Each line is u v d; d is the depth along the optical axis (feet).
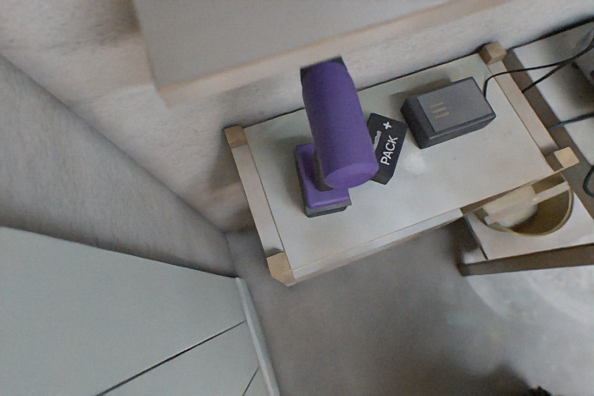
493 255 3.793
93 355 0.887
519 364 3.930
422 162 1.947
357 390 3.867
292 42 0.688
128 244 1.532
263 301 4.176
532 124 2.016
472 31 1.975
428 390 3.858
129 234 1.577
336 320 4.099
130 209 1.685
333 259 2.893
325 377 3.912
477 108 1.880
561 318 4.077
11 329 0.679
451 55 2.150
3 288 0.692
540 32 2.297
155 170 2.189
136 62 1.325
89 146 1.480
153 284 1.405
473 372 3.909
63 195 1.169
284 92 1.883
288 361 3.968
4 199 0.909
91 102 1.438
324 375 3.918
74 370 0.805
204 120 1.861
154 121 1.711
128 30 1.184
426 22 0.750
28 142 1.086
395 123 1.850
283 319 4.110
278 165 1.953
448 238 4.385
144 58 1.320
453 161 1.949
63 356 0.786
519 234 3.465
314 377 3.913
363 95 2.090
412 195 1.890
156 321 1.315
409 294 4.180
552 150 1.963
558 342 3.998
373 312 4.121
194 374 1.510
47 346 0.750
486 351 3.974
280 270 1.710
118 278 1.142
